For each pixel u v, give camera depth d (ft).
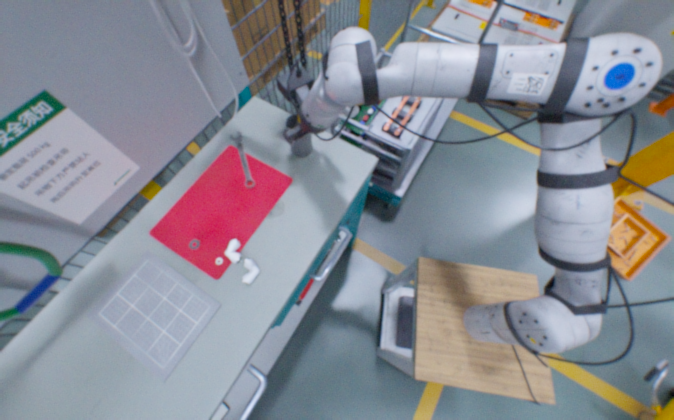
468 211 5.584
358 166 2.568
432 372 2.357
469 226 5.449
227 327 1.991
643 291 4.943
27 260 1.789
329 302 4.844
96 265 2.174
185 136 2.407
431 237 5.351
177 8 1.835
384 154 4.098
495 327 2.034
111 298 2.061
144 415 1.773
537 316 1.598
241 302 2.063
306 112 1.757
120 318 2.004
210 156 2.608
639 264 5.056
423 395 4.276
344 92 1.264
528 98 1.129
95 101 1.685
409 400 4.250
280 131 2.735
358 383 4.341
